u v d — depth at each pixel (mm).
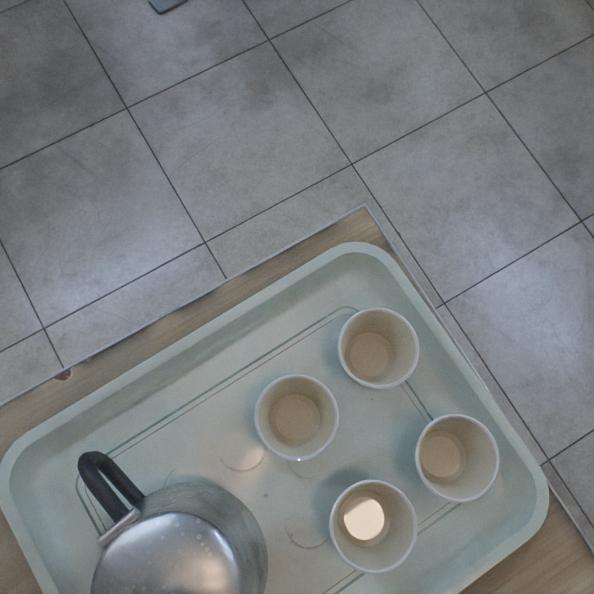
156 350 493
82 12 1449
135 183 1339
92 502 457
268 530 457
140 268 1288
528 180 1379
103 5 1457
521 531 445
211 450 470
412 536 409
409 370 438
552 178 1383
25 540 430
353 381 489
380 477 470
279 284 487
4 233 1297
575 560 464
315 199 1346
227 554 347
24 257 1285
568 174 1387
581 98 1441
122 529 350
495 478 420
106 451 467
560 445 1226
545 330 1288
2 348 1233
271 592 446
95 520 454
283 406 476
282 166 1364
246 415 479
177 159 1358
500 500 469
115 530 349
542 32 1486
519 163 1390
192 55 1430
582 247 1341
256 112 1397
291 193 1347
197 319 501
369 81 1431
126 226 1312
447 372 488
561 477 1210
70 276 1278
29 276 1274
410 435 479
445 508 466
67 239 1299
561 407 1246
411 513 413
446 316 1287
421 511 465
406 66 1445
